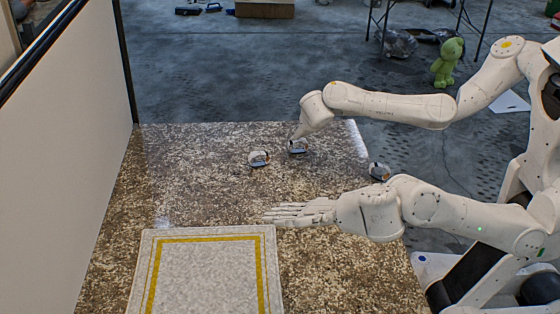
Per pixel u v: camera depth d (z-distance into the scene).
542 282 1.631
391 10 5.475
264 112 3.457
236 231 1.387
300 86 3.815
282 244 1.355
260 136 1.819
